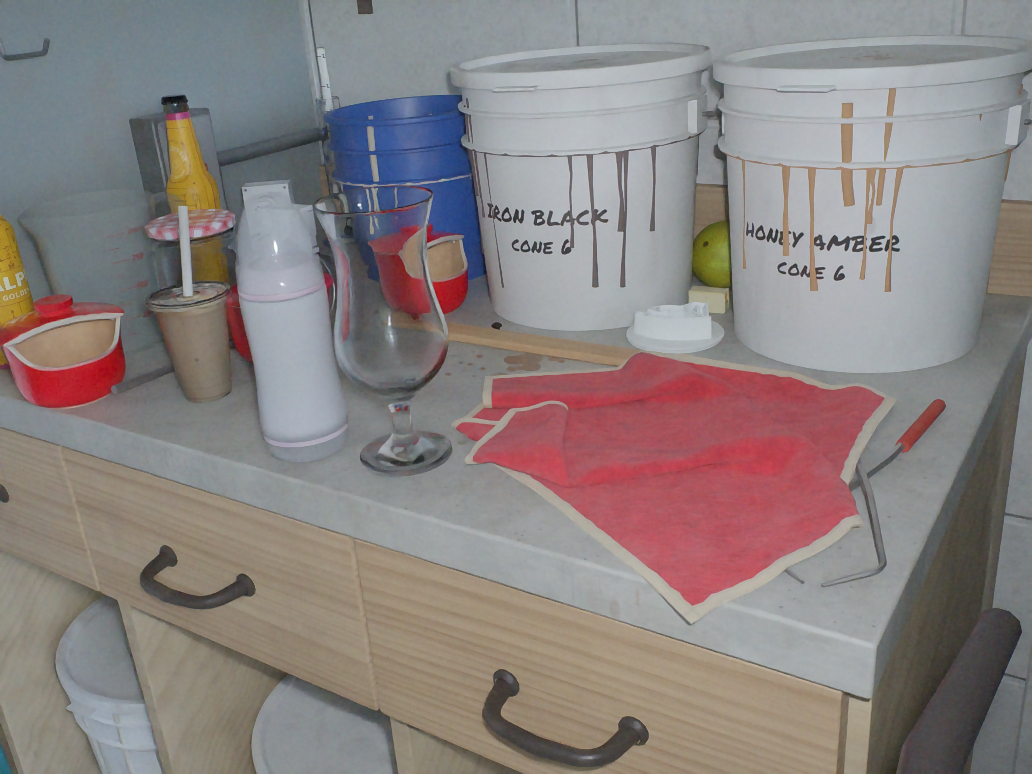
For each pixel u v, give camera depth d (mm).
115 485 867
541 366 880
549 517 640
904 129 727
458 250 1053
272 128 1315
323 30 1322
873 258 771
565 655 634
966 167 747
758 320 856
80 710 1152
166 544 855
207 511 801
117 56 1109
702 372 783
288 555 762
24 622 1273
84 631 1289
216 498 788
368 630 741
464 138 983
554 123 874
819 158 754
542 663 649
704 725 591
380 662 747
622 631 600
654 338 906
